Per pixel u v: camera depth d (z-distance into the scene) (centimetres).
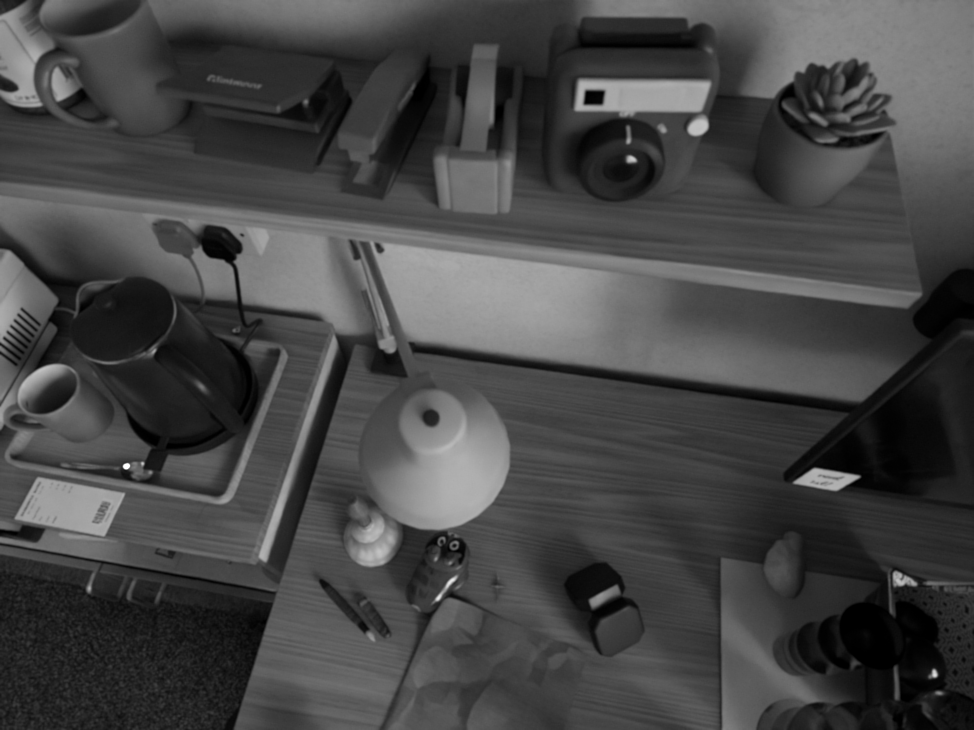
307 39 60.3
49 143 55.5
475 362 102.1
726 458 93.8
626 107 43.3
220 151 54.2
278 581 112.5
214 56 53.2
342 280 94.2
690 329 90.5
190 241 84.0
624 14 53.3
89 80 50.5
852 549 87.2
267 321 101.5
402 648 81.6
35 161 54.5
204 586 116.7
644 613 83.4
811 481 71.5
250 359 97.4
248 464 89.8
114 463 89.4
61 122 56.8
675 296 84.6
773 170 49.1
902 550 87.1
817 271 48.0
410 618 83.4
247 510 86.5
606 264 49.8
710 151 54.3
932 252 70.5
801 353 91.1
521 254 50.5
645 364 100.5
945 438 58.5
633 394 99.0
